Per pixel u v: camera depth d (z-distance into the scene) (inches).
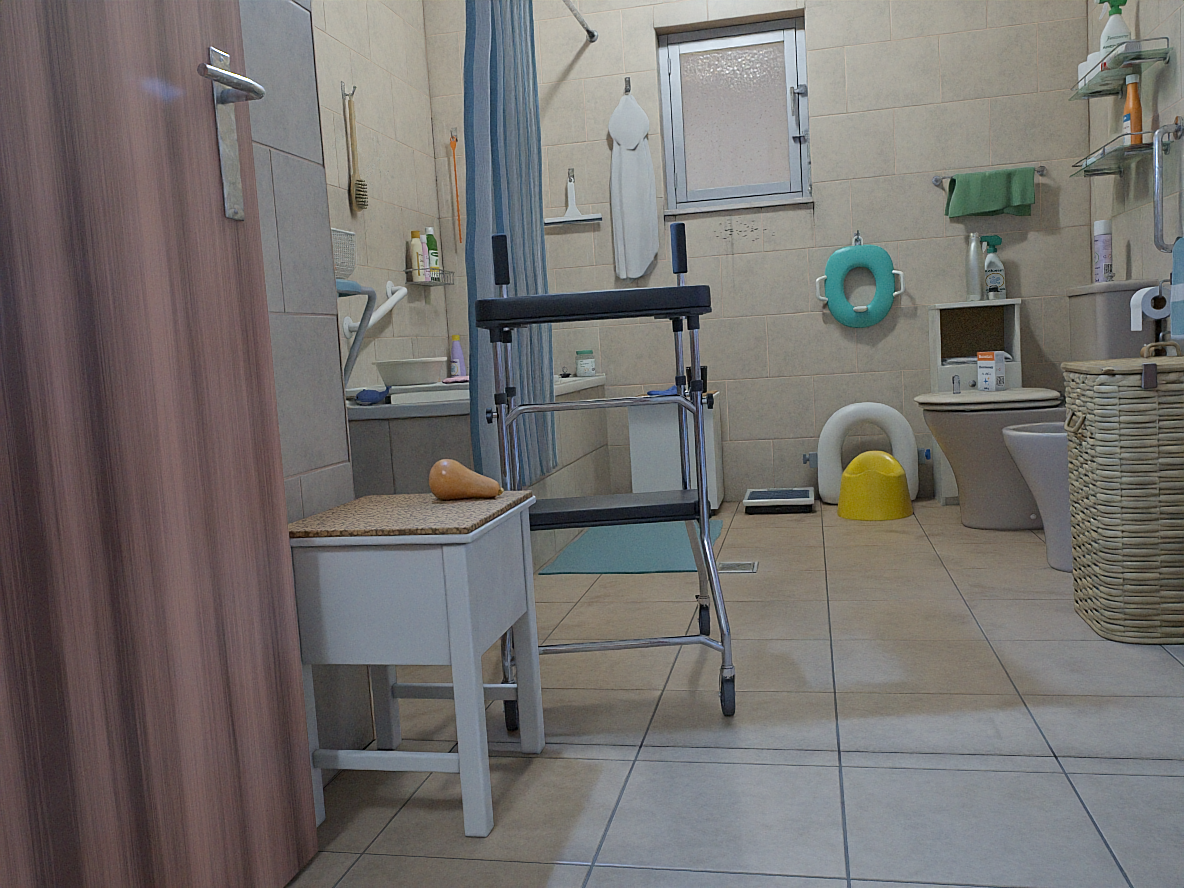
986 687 72.86
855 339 155.52
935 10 148.01
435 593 54.24
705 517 71.65
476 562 55.70
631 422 151.00
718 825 54.75
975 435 124.90
